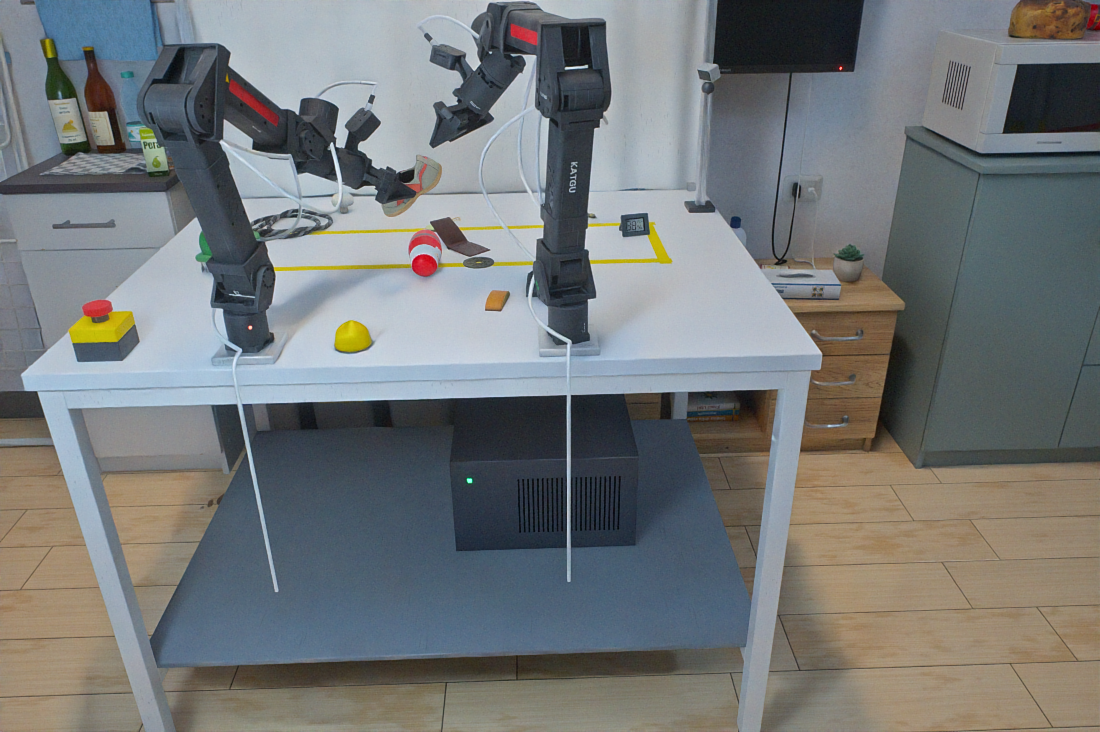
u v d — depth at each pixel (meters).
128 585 1.480
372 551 1.864
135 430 2.450
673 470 2.130
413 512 1.987
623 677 1.840
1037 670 1.844
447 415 2.527
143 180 2.142
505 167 2.090
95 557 1.424
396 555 1.851
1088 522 2.299
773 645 1.917
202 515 2.371
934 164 2.370
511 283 1.563
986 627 1.959
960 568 2.140
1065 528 2.277
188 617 1.690
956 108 2.263
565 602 1.716
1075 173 2.127
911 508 2.363
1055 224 2.185
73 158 2.327
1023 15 2.126
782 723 1.729
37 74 2.386
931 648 1.904
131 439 2.462
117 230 2.186
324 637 1.638
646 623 1.661
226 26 1.927
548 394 1.317
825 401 2.513
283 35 1.939
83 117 2.442
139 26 2.280
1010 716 1.738
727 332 1.363
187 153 1.122
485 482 1.782
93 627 1.991
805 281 2.391
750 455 2.609
